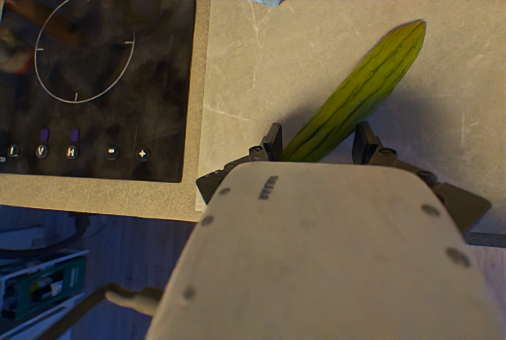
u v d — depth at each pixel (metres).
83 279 1.231
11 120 0.243
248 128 0.195
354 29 0.187
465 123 0.165
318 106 0.186
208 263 0.061
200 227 0.076
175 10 0.218
